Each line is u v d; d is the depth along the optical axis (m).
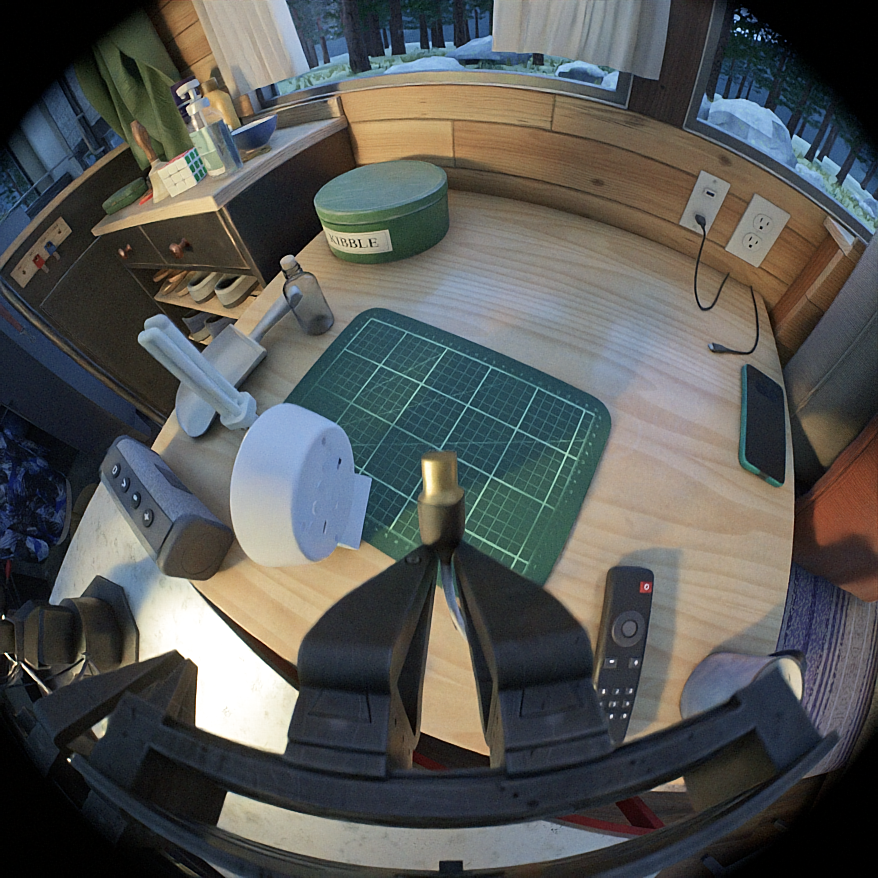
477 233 0.429
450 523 0.108
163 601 0.346
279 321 0.381
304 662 0.053
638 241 0.417
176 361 0.199
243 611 0.242
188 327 0.817
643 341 0.332
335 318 0.372
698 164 0.273
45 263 0.374
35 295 0.381
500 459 0.284
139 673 0.079
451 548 0.112
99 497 0.421
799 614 0.282
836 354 0.212
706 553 0.234
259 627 0.236
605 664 0.195
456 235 0.429
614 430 0.291
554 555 0.247
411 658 0.086
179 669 0.092
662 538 0.245
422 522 0.111
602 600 0.231
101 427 0.841
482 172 0.451
